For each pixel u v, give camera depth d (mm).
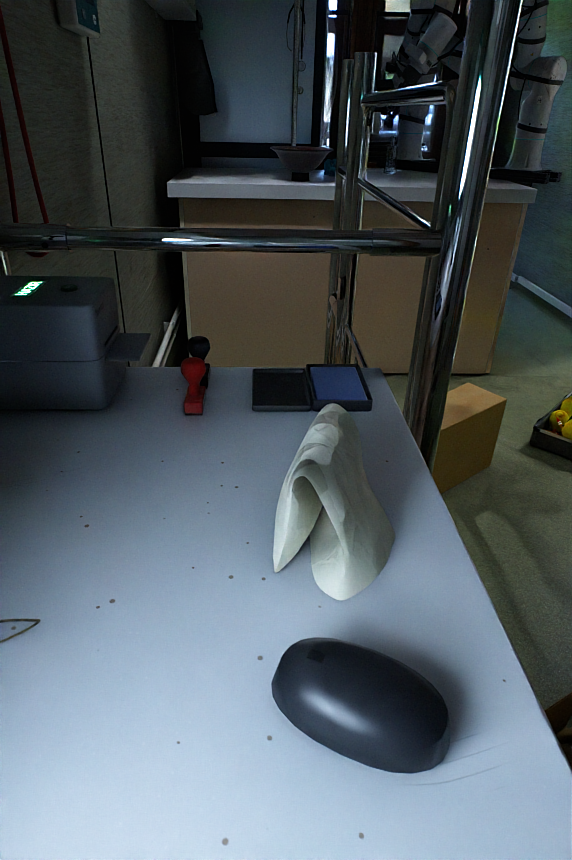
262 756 307
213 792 290
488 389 2543
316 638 345
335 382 701
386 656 333
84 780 294
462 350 2603
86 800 286
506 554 1587
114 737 315
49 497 506
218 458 568
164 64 2506
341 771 301
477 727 324
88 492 514
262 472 548
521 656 1288
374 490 526
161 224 2421
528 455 2054
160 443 592
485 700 339
